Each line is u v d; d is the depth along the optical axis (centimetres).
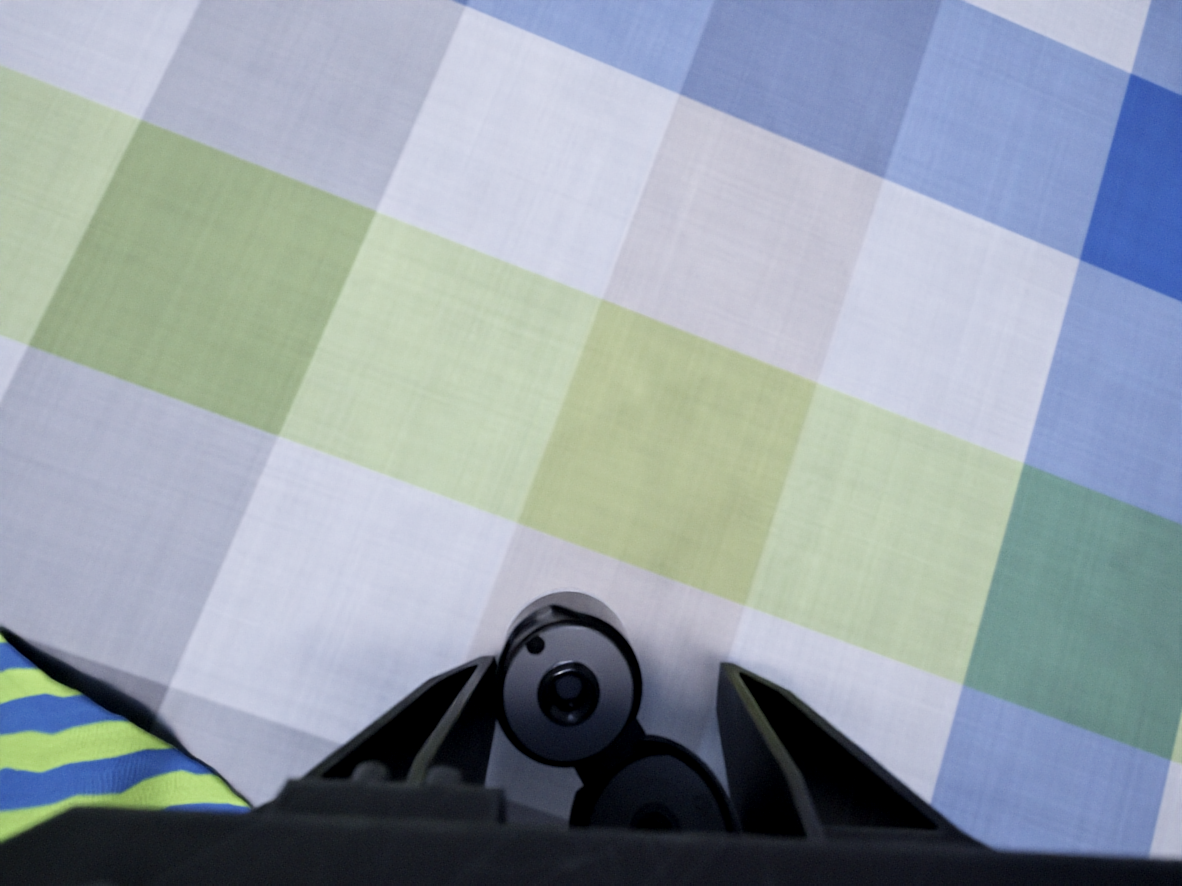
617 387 12.5
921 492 12.9
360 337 12.1
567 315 12.5
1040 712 12.7
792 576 12.5
